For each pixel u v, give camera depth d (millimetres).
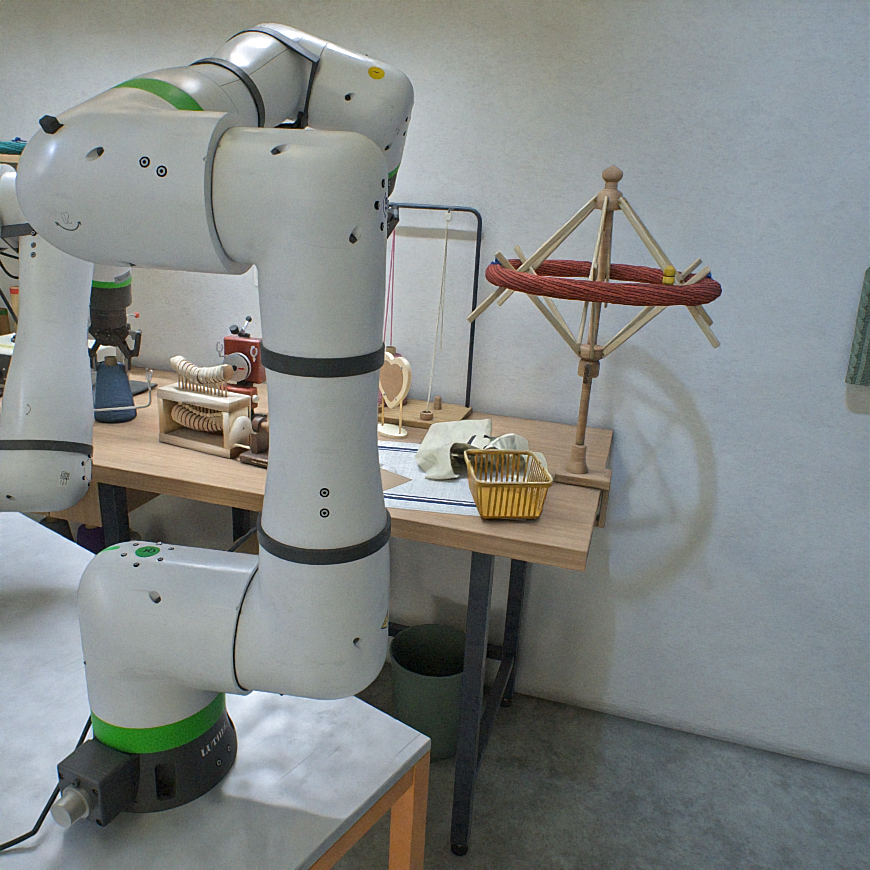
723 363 1744
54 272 1075
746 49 1547
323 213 530
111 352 1990
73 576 1150
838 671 1882
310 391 581
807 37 1510
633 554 1951
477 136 1755
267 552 644
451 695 1827
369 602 660
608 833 1715
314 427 593
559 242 1439
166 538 2408
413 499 1376
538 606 2080
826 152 1559
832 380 1686
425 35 1723
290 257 543
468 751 1541
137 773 721
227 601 673
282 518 624
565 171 1721
